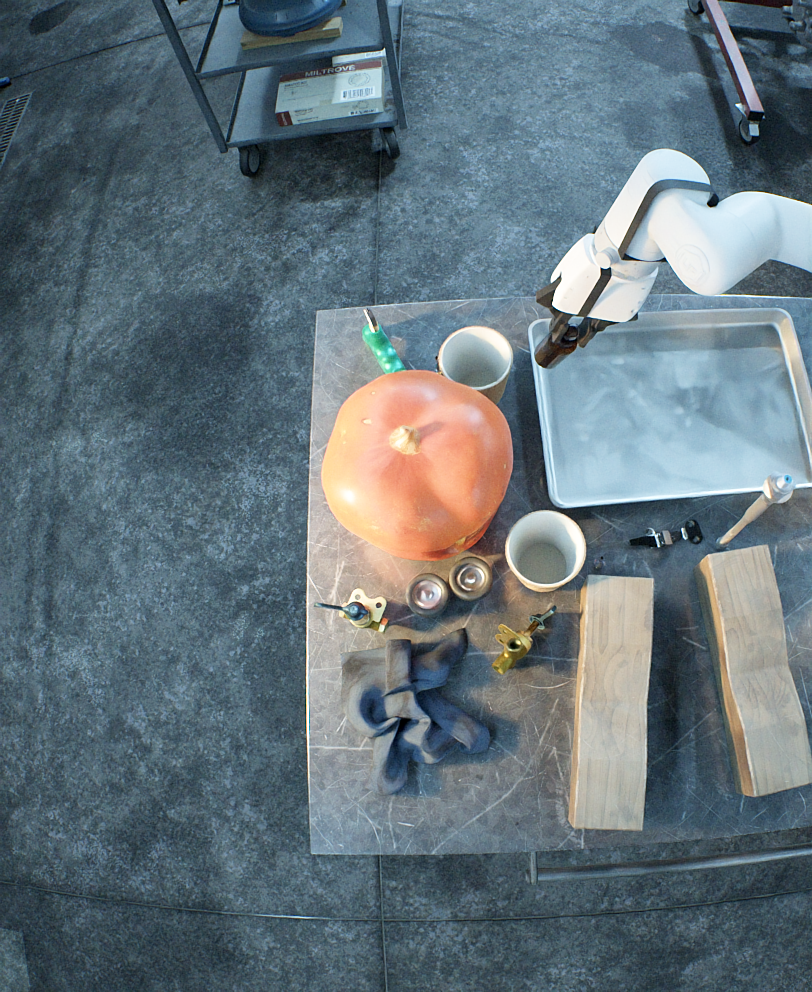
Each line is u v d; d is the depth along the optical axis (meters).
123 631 1.982
